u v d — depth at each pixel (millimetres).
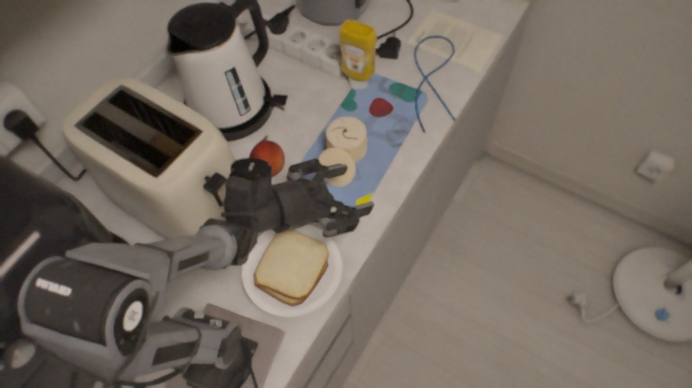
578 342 1652
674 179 1636
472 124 1418
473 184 1962
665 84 1402
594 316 1693
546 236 1844
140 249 487
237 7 920
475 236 1851
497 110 1812
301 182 819
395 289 1561
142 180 754
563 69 1543
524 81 1658
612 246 1818
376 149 1002
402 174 974
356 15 1170
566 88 1590
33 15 809
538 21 1464
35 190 616
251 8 949
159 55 1079
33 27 817
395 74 1103
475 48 1136
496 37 1152
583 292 1736
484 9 1200
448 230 1865
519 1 1211
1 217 590
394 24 1182
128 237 919
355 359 1486
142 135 795
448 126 1029
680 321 1636
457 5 1209
